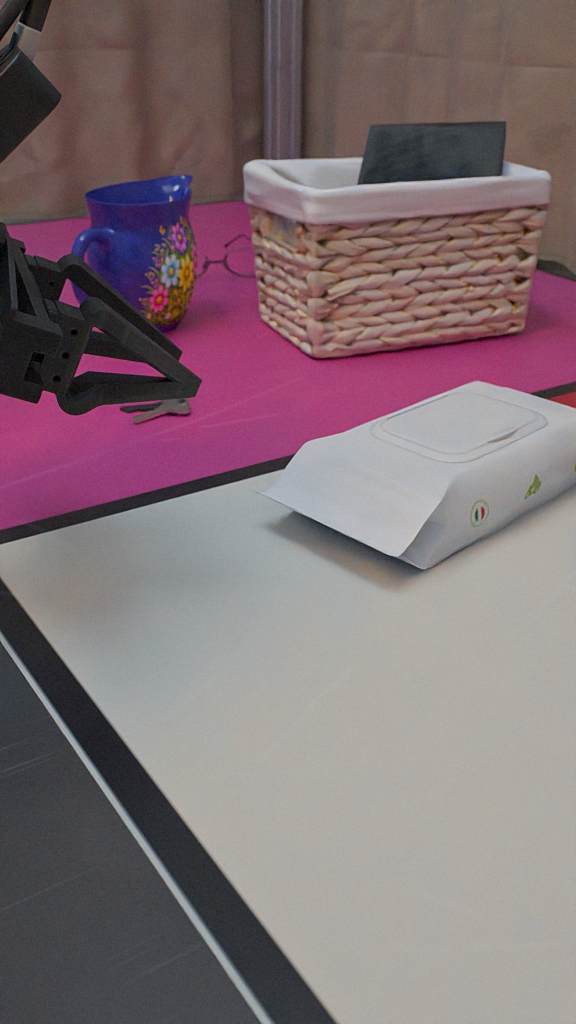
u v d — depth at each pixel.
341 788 0.405
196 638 0.497
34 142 1.336
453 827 0.387
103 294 0.534
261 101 1.506
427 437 0.597
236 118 1.477
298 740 0.431
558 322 0.974
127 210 0.857
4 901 0.321
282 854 0.374
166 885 0.328
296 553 0.573
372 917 0.349
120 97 1.365
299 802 0.398
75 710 0.447
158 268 0.880
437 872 0.367
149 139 1.427
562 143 1.133
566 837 0.383
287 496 0.586
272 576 0.550
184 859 0.372
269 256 0.912
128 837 0.346
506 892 0.359
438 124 0.933
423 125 0.936
